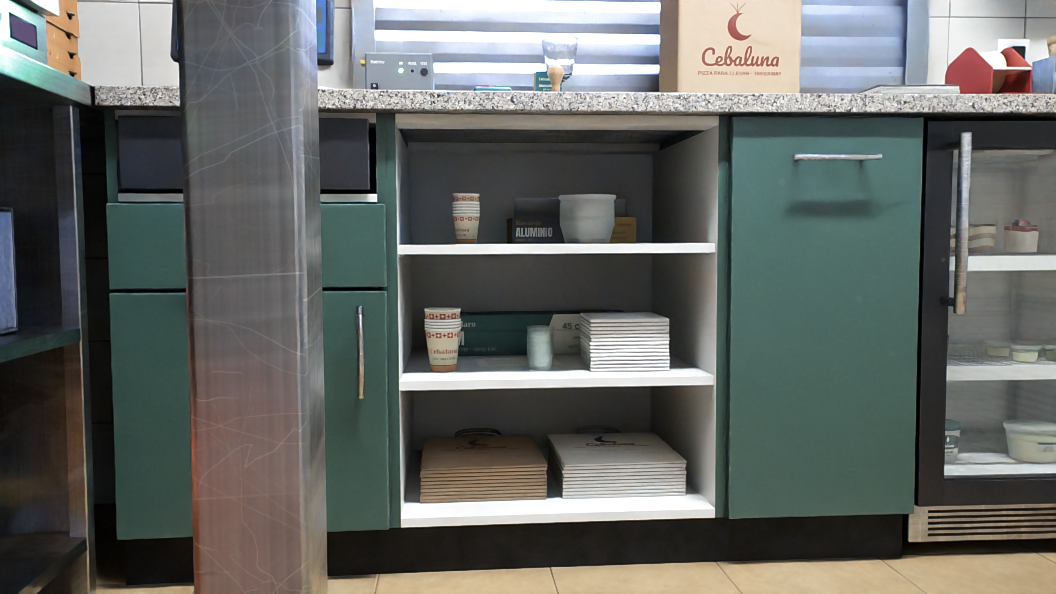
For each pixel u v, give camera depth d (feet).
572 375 5.626
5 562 4.659
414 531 5.551
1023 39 7.456
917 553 5.897
